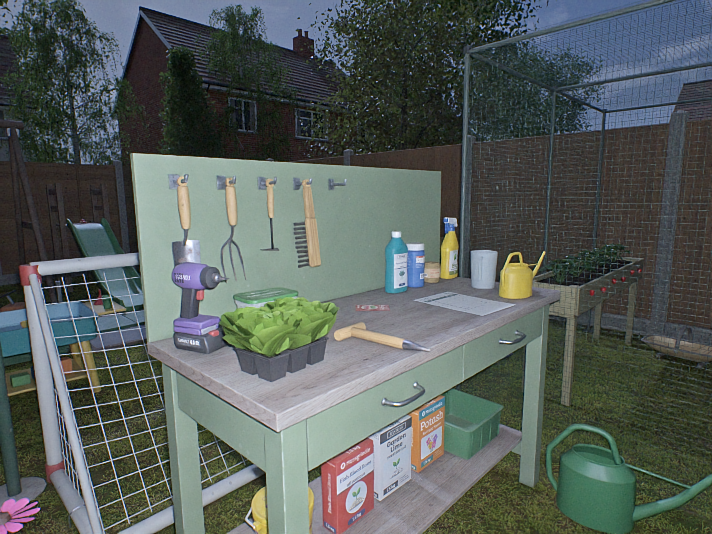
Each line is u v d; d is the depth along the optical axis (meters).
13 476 1.836
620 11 1.663
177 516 1.279
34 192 6.653
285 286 1.499
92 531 1.528
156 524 1.624
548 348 3.324
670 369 3.104
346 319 1.393
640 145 3.716
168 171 1.177
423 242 2.053
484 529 1.641
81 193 7.098
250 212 1.371
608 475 1.600
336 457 1.332
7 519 0.599
